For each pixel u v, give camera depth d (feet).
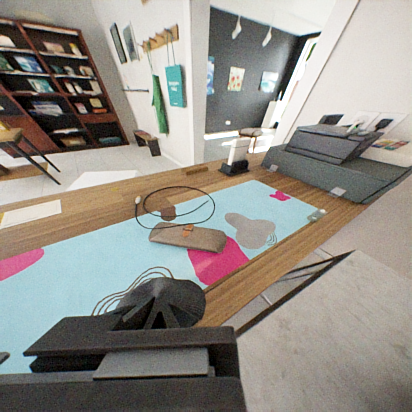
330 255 3.622
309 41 12.711
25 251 0.932
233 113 15.279
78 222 1.146
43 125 8.971
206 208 1.315
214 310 0.702
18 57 6.593
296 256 0.948
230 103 14.243
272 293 3.158
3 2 5.876
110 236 1.038
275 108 16.214
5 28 6.239
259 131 8.016
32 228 1.086
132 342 0.184
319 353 0.660
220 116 14.774
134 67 6.739
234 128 16.883
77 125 9.761
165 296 0.360
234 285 0.796
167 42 4.097
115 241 1.005
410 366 0.634
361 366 0.631
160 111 6.342
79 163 8.459
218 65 11.305
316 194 1.550
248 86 13.849
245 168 1.935
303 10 8.993
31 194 5.888
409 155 1.360
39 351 0.183
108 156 9.454
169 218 1.199
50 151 9.414
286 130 2.931
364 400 0.561
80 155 9.484
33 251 0.930
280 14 9.512
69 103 8.180
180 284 0.459
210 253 0.939
